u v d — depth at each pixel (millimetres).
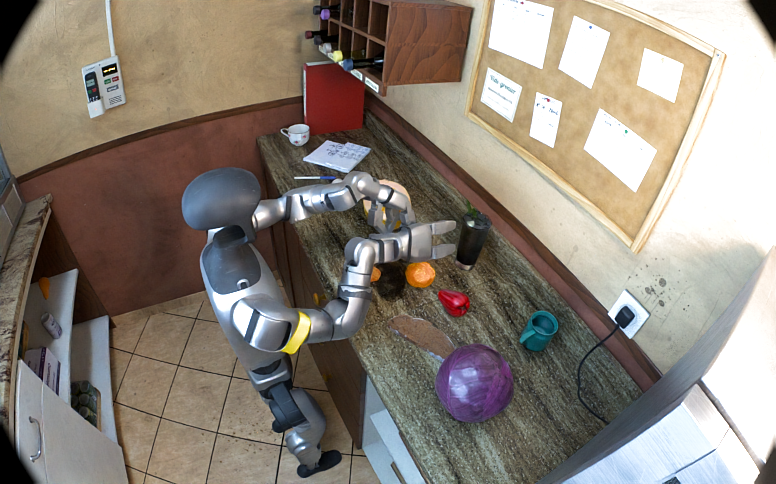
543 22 695
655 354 667
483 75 932
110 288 1585
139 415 1398
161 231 1572
